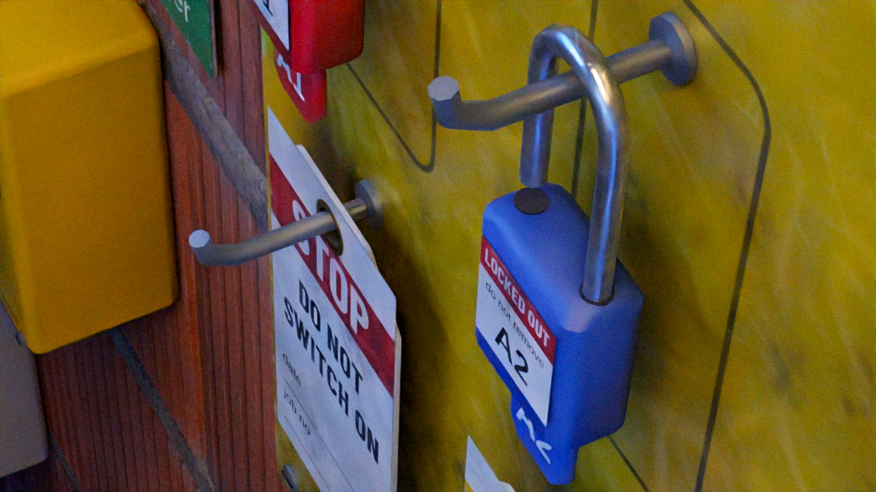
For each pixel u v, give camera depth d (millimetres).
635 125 493
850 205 426
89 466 1273
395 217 648
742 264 472
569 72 456
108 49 835
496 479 596
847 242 431
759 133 447
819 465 473
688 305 501
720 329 491
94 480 1274
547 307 487
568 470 535
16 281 902
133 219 900
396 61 605
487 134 568
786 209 448
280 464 854
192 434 1029
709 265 485
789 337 465
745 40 439
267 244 648
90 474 1279
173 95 869
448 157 596
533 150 485
